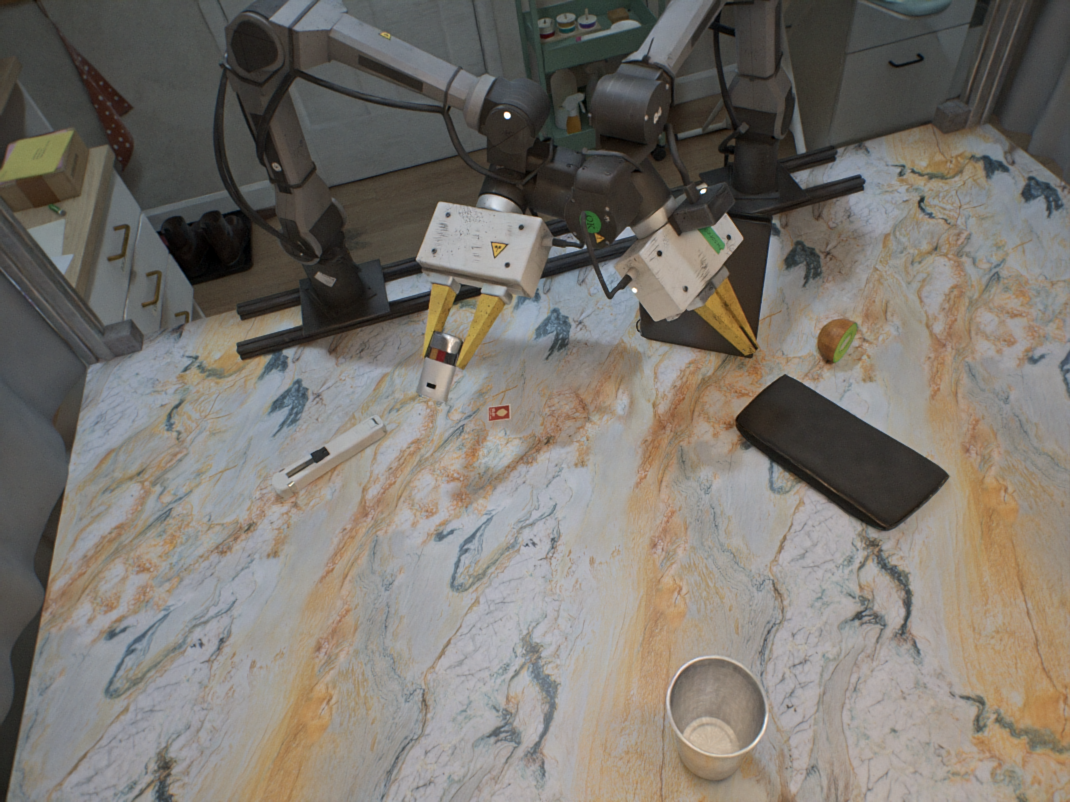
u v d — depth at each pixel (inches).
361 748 28.79
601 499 34.51
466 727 28.82
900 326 38.97
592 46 93.71
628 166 27.64
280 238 38.33
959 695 27.50
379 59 29.96
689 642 29.87
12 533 35.13
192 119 101.82
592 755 27.66
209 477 38.02
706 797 26.37
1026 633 28.60
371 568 33.65
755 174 44.20
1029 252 41.23
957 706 27.28
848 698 27.88
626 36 93.88
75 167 57.24
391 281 46.04
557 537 33.53
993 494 32.38
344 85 103.80
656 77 26.97
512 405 38.68
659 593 31.31
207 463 38.62
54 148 57.06
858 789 25.99
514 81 30.78
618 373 39.20
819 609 30.10
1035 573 30.01
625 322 41.49
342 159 111.50
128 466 39.12
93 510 37.56
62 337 46.57
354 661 31.01
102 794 28.86
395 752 28.55
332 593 33.09
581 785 27.08
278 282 101.65
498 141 30.88
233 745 29.44
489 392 39.42
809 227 44.66
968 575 30.27
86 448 40.26
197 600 33.67
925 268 41.39
